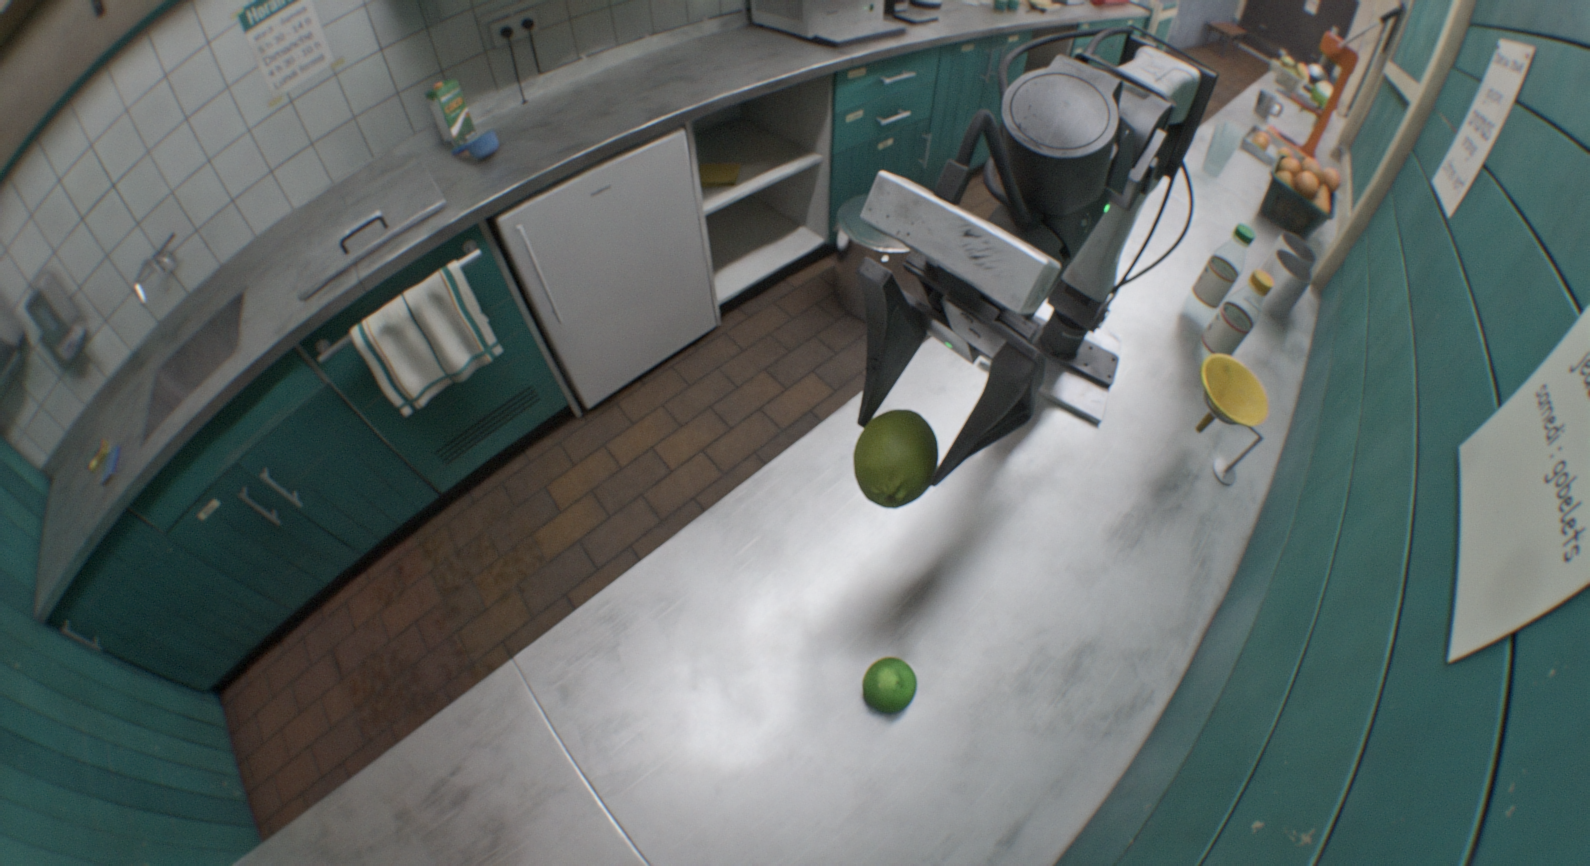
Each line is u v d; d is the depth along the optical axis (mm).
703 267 1769
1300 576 389
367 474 1282
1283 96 1942
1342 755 183
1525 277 160
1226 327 683
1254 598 460
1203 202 1079
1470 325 245
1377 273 564
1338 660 251
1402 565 234
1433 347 311
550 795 449
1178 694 472
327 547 1284
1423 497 244
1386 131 851
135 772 538
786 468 669
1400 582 227
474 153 1176
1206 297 785
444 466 1496
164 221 766
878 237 1813
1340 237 803
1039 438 690
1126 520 618
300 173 1059
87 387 705
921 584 584
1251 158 1300
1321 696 244
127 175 595
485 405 1487
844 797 458
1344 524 357
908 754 481
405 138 1255
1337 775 176
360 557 1474
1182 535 601
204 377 1009
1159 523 613
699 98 1351
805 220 2215
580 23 1401
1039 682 514
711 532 622
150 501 727
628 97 1387
